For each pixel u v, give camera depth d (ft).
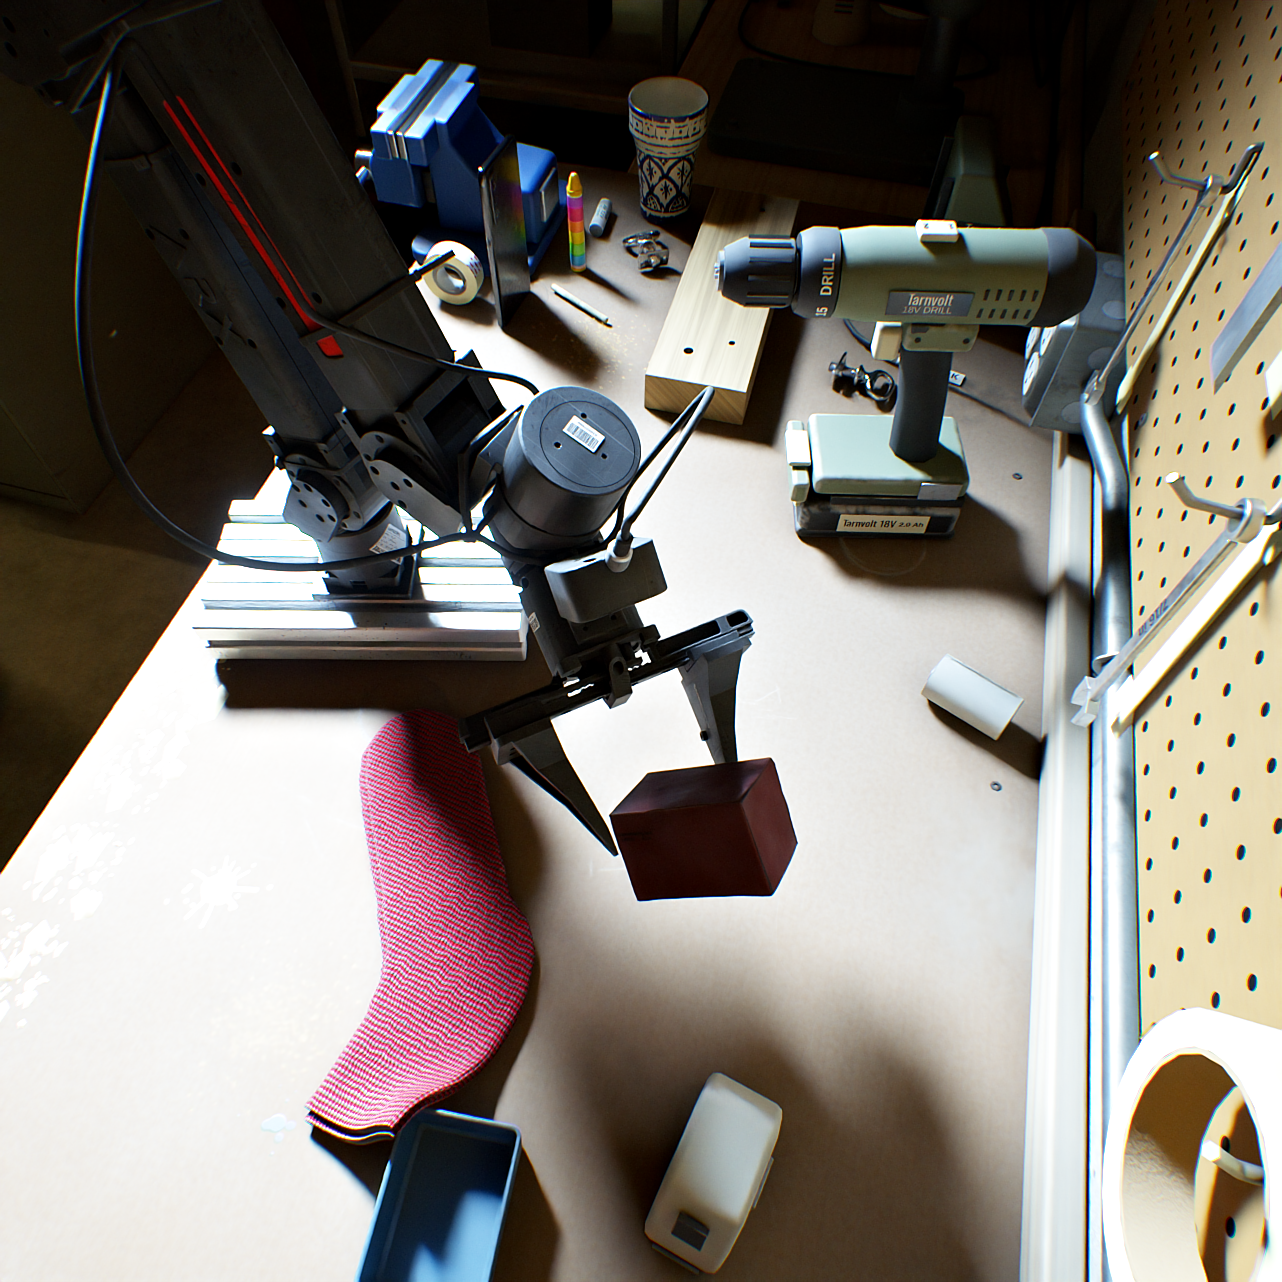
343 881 1.976
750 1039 1.810
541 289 3.093
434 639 2.192
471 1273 1.590
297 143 1.361
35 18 1.233
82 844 2.013
